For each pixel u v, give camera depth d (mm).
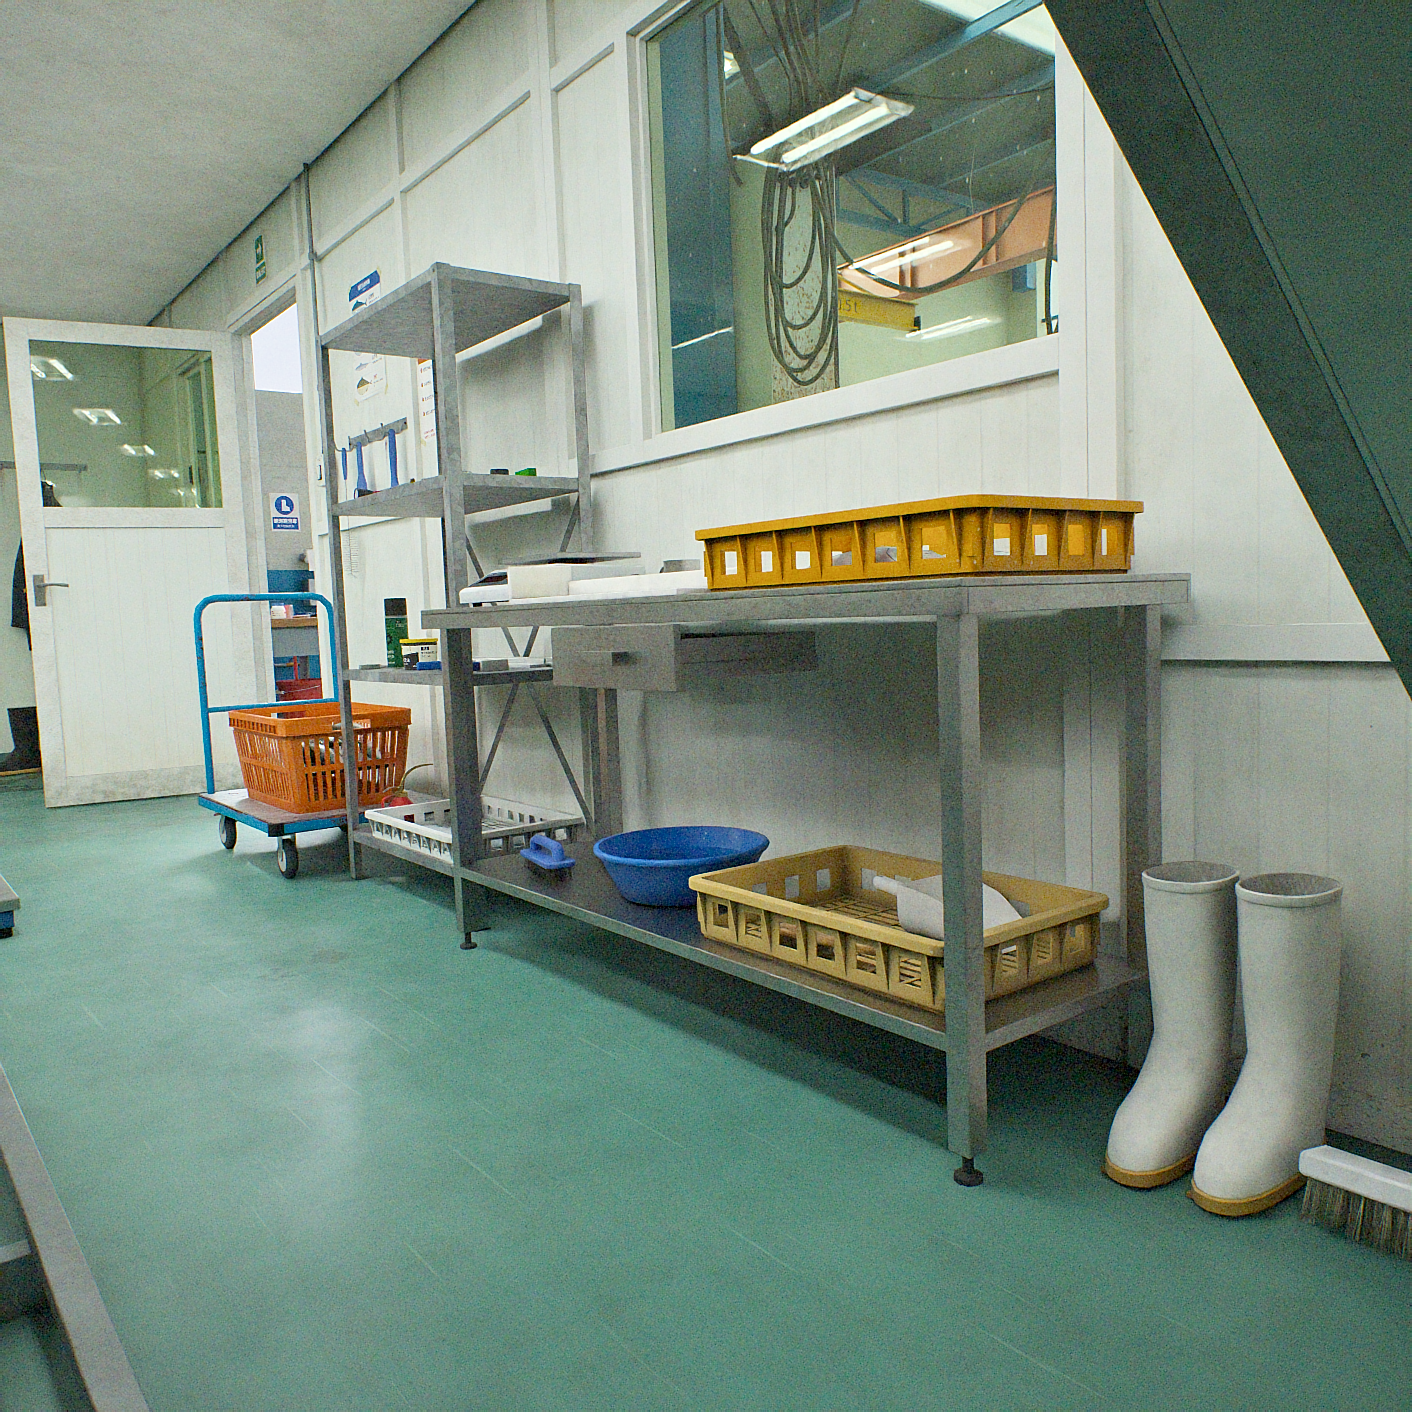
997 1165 1584
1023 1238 1400
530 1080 1938
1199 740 1781
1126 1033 1902
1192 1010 1586
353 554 4497
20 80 3704
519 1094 1883
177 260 5560
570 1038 2124
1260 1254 1347
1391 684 1556
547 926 2901
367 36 3514
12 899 2987
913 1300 1285
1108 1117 1716
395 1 3323
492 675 2876
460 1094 1892
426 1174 1623
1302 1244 1364
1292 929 1477
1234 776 1741
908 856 2138
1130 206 1799
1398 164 361
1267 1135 1468
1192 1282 1297
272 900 3294
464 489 2898
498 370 3452
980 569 1490
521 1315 1286
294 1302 1328
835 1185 1546
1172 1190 1499
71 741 5224
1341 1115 1635
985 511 1482
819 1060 1975
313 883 3492
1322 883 1566
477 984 2461
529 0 3103
